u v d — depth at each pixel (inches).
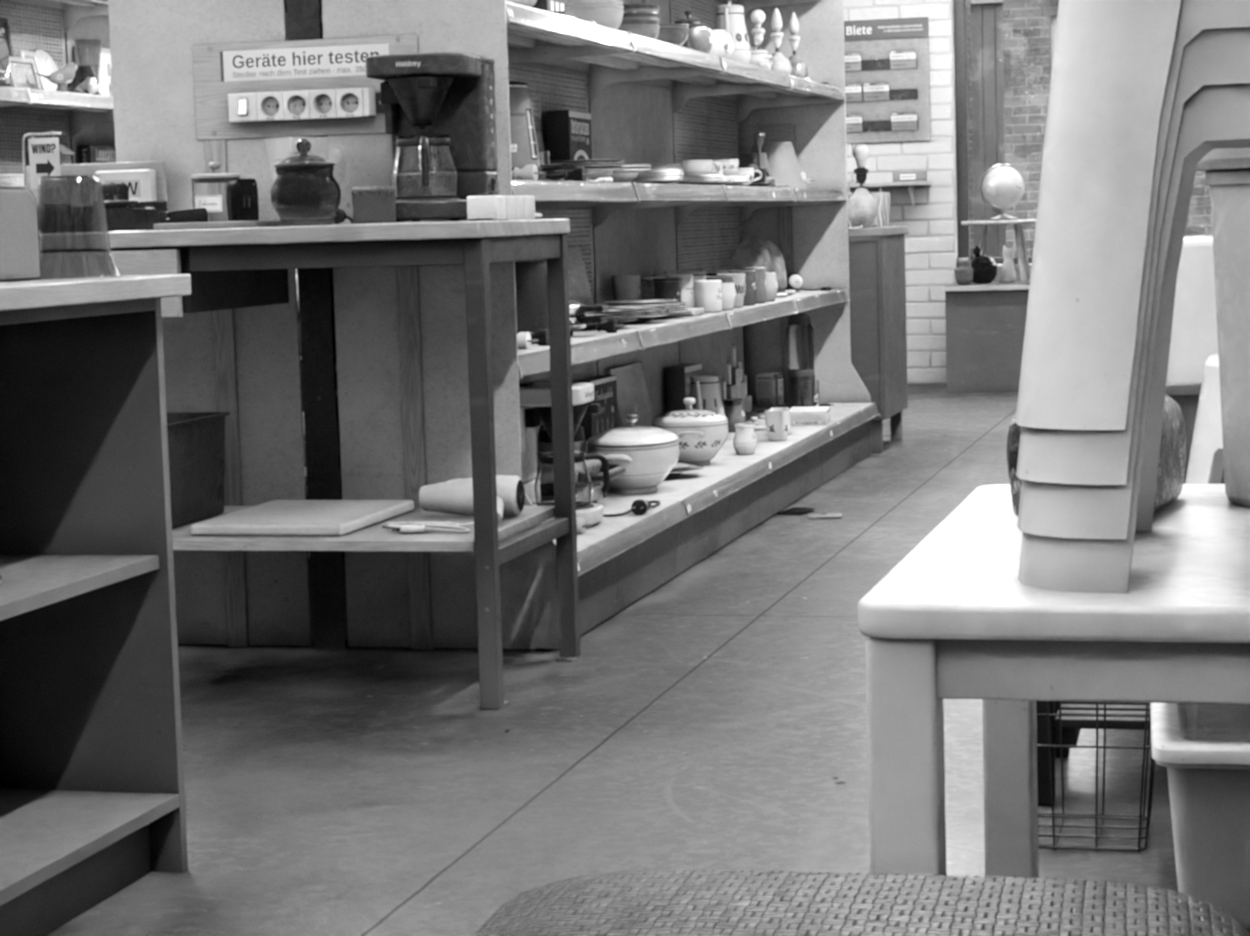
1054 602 76.06
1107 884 45.43
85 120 330.84
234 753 162.29
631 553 219.36
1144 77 76.80
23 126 319.20
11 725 134.00
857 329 350.56
